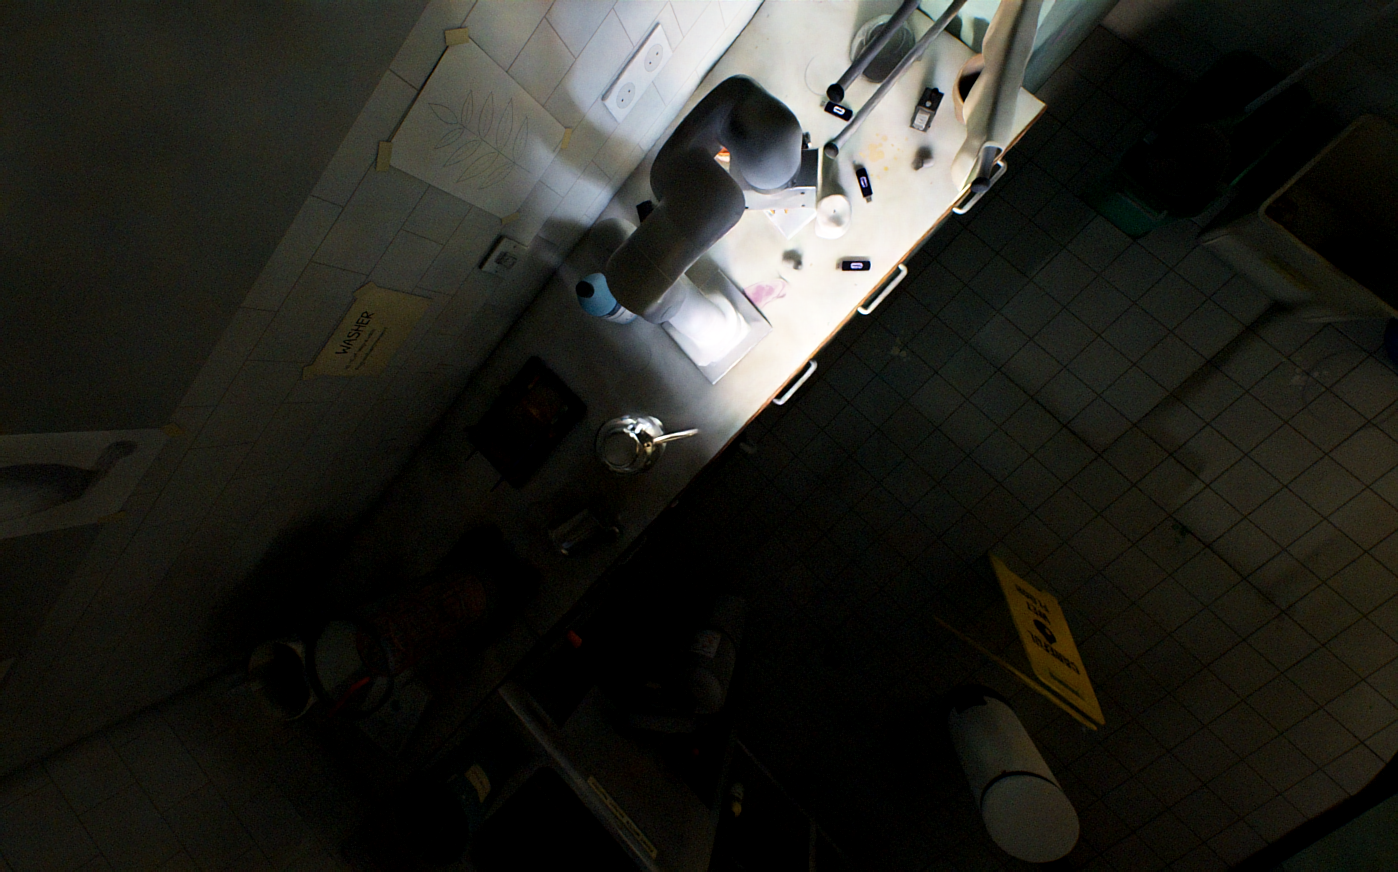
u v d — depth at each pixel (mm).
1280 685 1672
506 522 1313
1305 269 1437
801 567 2032
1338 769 1647
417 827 1243
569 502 1266
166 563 964
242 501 998
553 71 814
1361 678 1621
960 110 937
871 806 2017
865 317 1922
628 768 1461
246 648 1460
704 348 1074
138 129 497
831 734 2039
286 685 1363
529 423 1276
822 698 2040
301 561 1337
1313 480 1622
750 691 2111
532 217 1034
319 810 1374
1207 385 1676
